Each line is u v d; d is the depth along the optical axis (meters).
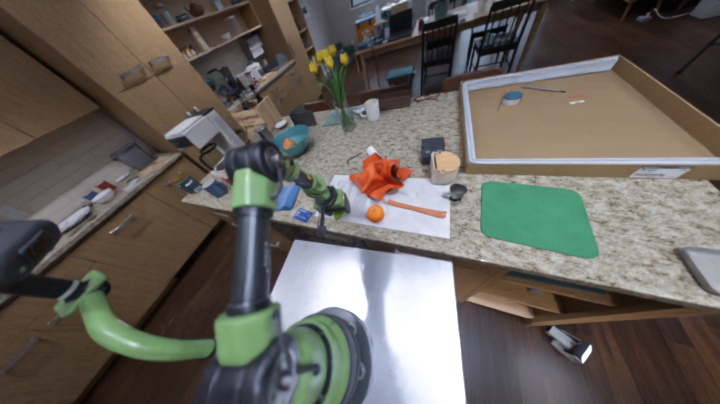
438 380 0.327
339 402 0.260
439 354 0.347
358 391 0.318
